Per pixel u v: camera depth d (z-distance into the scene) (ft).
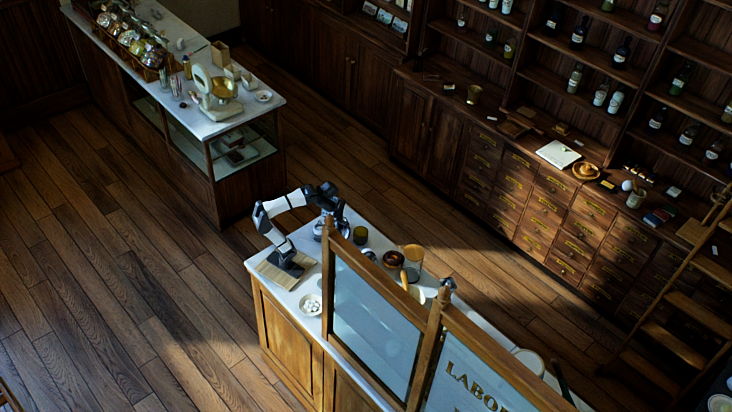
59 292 12.413
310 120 17.005
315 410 10.502
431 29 13.679
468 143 13.152
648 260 10.948
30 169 15.015
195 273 12.935
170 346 11.636
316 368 9.350
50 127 16.231
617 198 10.949
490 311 12.585
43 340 11.596
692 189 11.052
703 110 9.883
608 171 11.482
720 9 9.289
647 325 10.515
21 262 12.920
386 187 15.165
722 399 8.245
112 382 11.043
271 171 13.819
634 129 10.899
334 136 16.538
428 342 6.125
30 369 11.149
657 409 11.167
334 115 17.226
